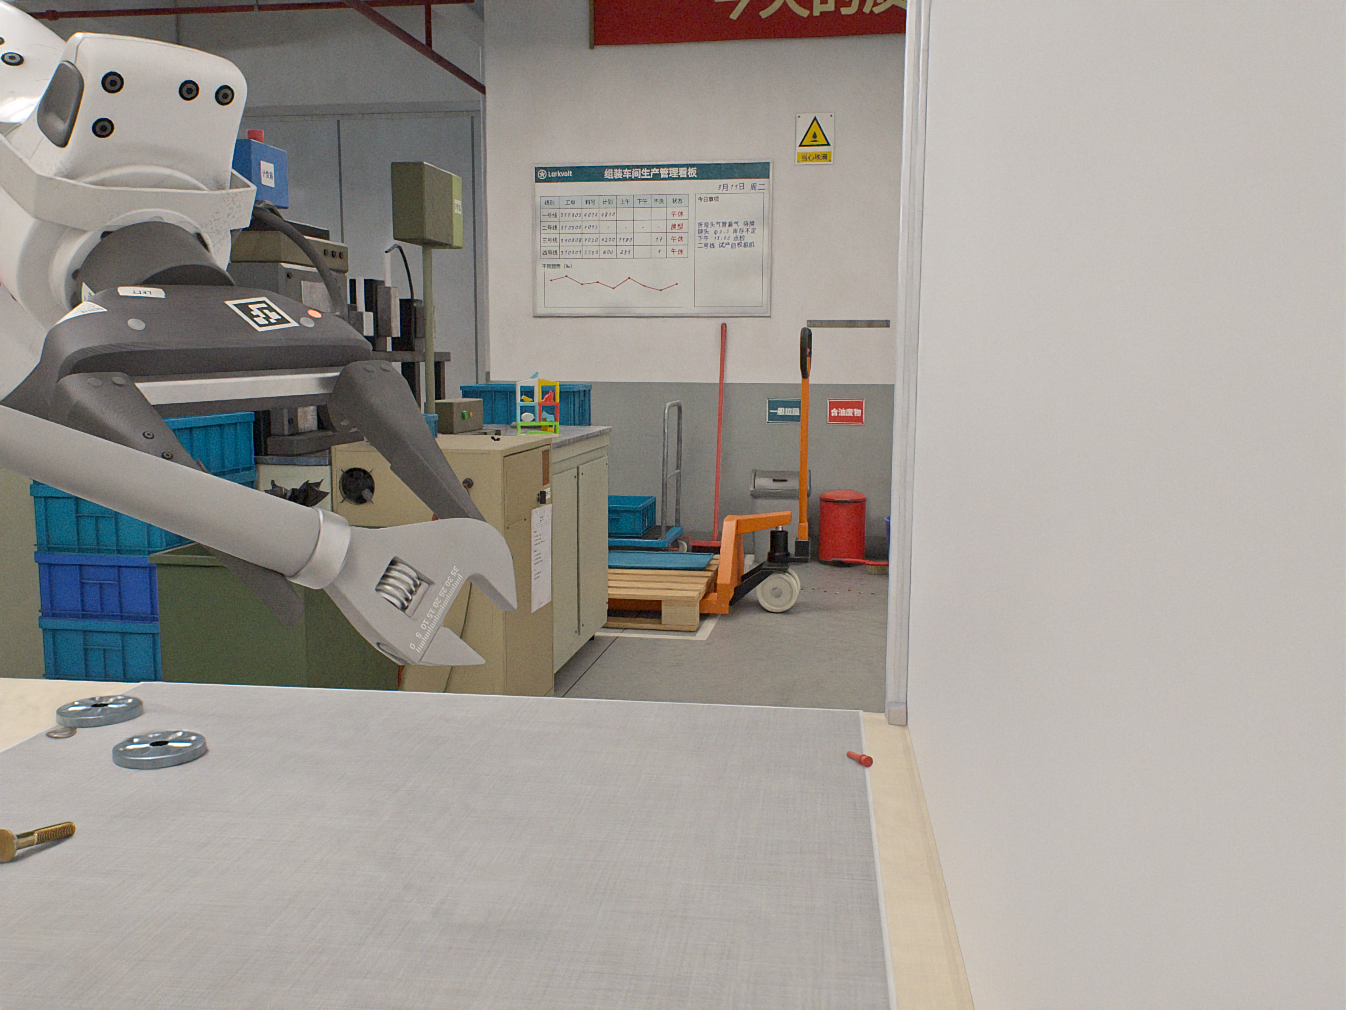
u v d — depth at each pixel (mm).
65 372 408
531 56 6478
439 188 3761
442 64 7767
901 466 1155
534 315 6652
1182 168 311
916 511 1113
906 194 1117
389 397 482
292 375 473
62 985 683
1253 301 257
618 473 6699
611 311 6581
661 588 4936
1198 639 289
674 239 6472
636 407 6633
